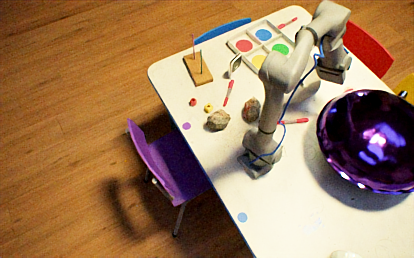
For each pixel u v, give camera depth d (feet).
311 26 2.173
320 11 2.433
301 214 3.149
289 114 3.755
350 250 2.975
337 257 2.748
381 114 2.952
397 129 2.866
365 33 4.489
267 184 3.311
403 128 2.876
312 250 2.976
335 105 3.187
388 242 3.010
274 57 2.095
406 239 3.024
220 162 3.441
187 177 4.273
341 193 3.258
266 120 2.607
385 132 2.852
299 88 3.850
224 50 4.286
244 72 4.088
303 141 3.569
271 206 3.192
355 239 3.025
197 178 4.260
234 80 4.021
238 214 3.151
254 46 4.304
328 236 3.041
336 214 3.148
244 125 3.680
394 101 3.075
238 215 3.146
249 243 3.011
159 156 4.427
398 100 3.099
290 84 2.051
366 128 2.892
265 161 3.211
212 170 3.394
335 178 3.342
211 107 3.717
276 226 3.091
